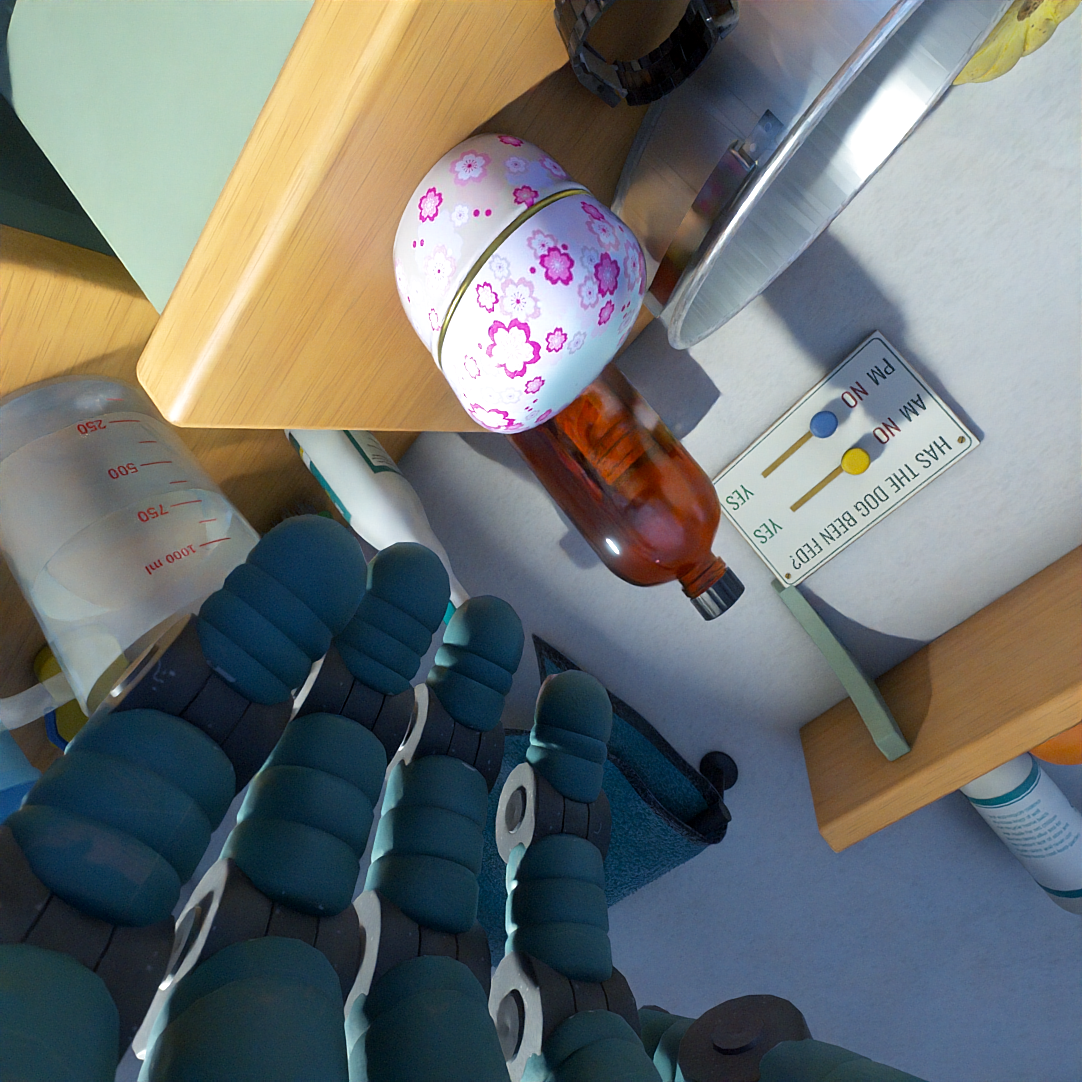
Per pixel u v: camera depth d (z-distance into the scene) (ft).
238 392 0.732
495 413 0.715
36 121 0.780
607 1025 0.219
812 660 1.883
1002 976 1.811
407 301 0.727
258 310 0.651
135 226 0.740
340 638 0.243
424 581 0.252
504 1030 0.236
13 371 0.930
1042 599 1.495
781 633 1.908
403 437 2.197
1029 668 1.325
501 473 2.209
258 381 0.743
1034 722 1.217
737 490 1.852
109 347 1.019
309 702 0.222
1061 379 1.536
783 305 1.759
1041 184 1.492
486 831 2.049
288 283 0.652
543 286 0.611
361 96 0.544
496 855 2.043
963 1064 1.896
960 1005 1.872
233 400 0.737
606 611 2.132
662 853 1.826
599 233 0.629
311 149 0.562
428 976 0.203
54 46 0.745
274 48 0.621
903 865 1.873
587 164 0.904
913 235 1.611
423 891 0.231
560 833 0.280
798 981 2.068
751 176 0.836
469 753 0.280
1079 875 1.468
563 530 2.147
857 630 1.819
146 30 0.684
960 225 1.568
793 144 0.789
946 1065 1.917
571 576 2.164
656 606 2.056
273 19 0.616
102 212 0.758
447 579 0.267
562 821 0.283
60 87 0.752
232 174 0.605
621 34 0.731
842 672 1.680
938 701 1.479
